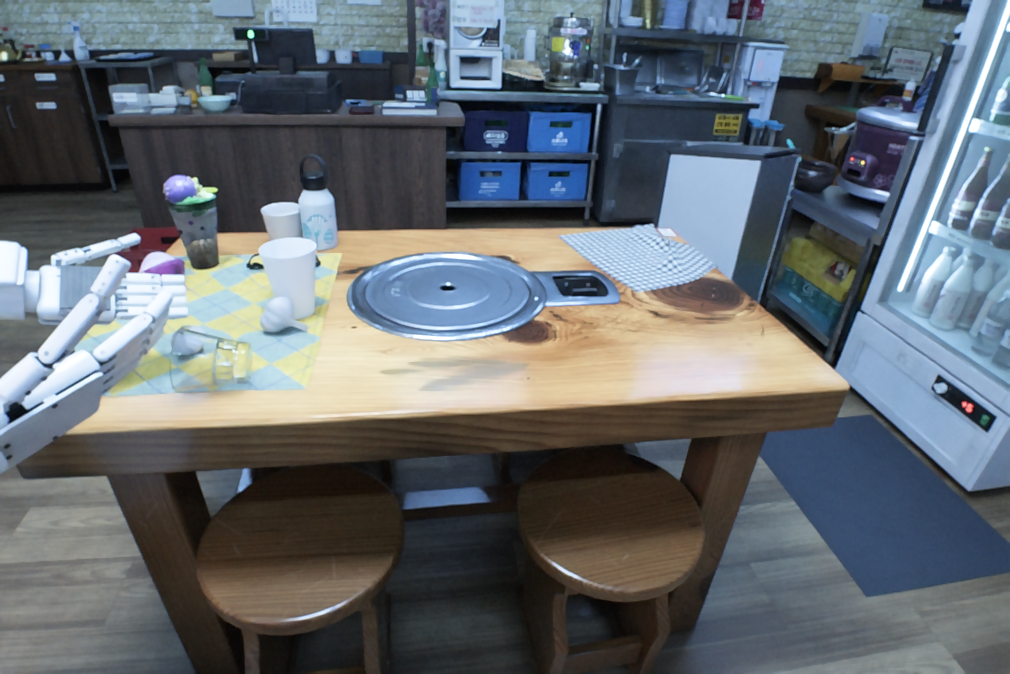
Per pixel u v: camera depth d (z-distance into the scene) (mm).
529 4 3493
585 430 814
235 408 744
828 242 2418
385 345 899
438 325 951
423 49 3498
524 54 3398
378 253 1227
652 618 1038
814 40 3849
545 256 1251
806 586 1356
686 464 1081
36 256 2879
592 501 999
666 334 968
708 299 1096
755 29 3758
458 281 1105
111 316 717
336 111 2653
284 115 2524
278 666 1025
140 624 1195
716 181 2176
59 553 1337
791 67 3921
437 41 3163
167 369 812
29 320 2303
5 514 1427
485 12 2953
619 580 859
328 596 814
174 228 2668
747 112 3350
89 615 1204
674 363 888
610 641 1083
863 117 2120
